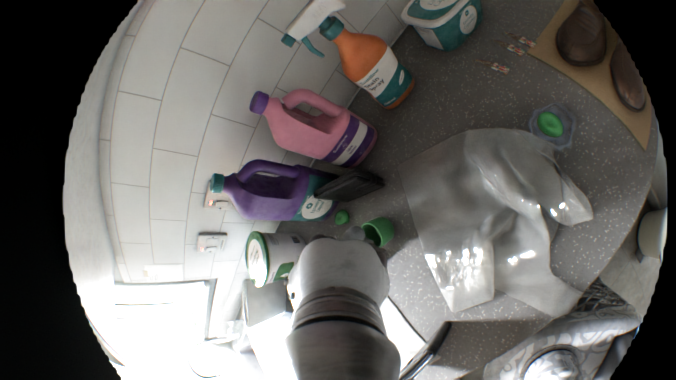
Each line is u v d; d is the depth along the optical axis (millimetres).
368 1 303
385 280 150
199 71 236
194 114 278
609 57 118
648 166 97
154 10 100
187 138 296
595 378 127
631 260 437
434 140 335
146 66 161
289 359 55
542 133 225
